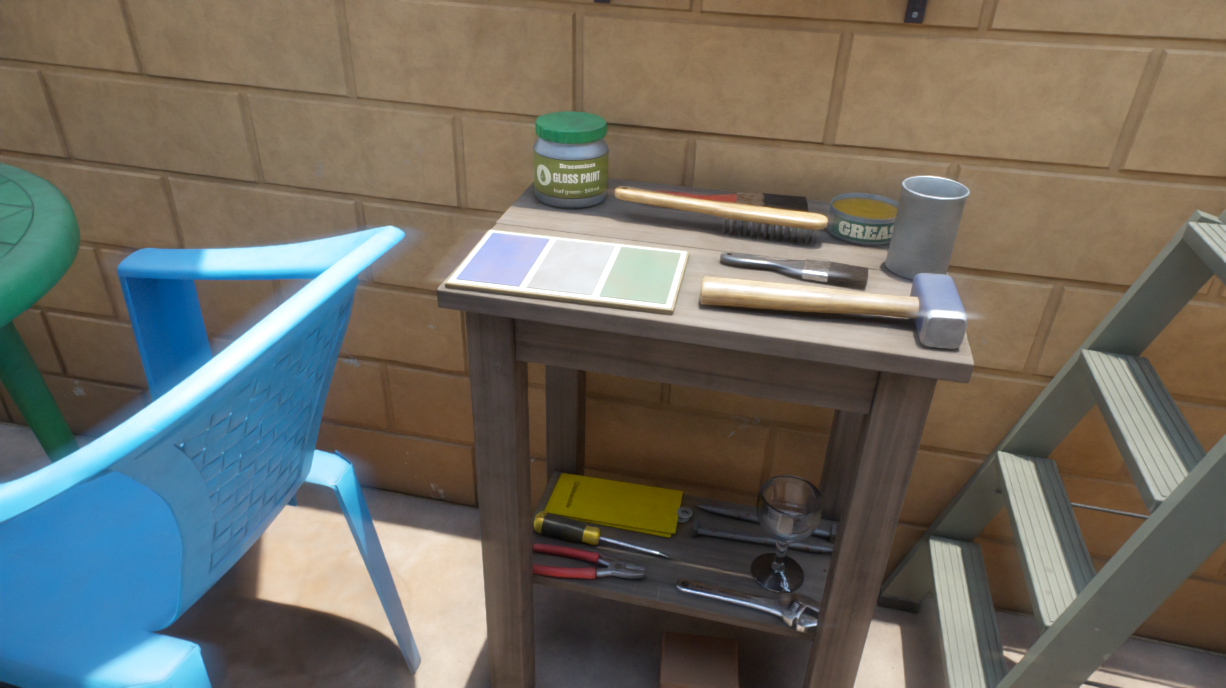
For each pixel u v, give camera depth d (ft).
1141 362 3.639
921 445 4.492
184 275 3.600
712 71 3.749
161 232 4.944
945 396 4.295
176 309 4.023
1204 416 4.036
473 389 3.247
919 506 4.674
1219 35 3.271
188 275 3.595
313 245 3.507
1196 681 4.552
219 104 4.421
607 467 5.081
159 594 3.109
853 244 3.394
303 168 4.504
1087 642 3.128
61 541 3.291
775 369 2.920
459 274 3.000
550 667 4.470
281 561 5.066
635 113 3.924
